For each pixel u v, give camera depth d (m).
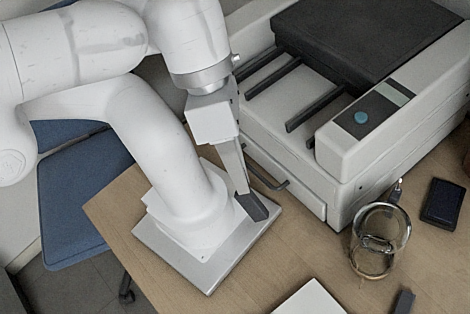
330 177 0.572
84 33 0.320
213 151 0.813
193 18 0.374
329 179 0.574
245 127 0.689
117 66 0.357
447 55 0.540
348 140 0.504
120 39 0.338
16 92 0.314
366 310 0.656
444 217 0.676
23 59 0.298
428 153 0.736
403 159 0.661
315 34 0.590
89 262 1.616
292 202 0.746
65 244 1.114
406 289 0.659
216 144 0.504
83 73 0.343
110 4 0.333
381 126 0.508
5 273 1.540
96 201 0.810
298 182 0.673
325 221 0.710
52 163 1.241
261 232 0.721
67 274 1.611
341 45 0.574
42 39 0.302
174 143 0.491
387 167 0.625
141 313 1.504
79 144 1.249
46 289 1.601
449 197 0.688
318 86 0.636
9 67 0.294
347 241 0.704
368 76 0.546
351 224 0.714
